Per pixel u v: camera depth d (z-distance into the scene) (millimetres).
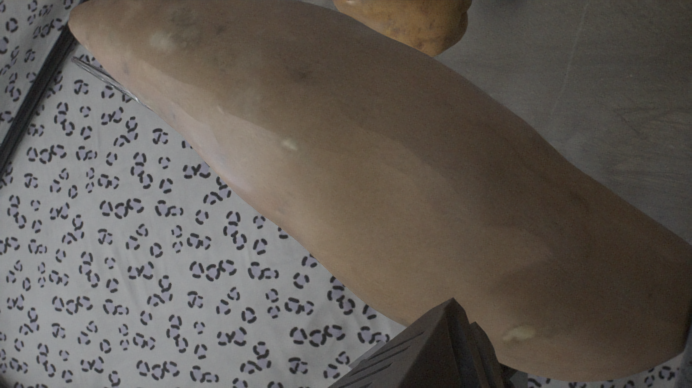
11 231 839
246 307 772
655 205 570
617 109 424
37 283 821
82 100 850
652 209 588
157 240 818
